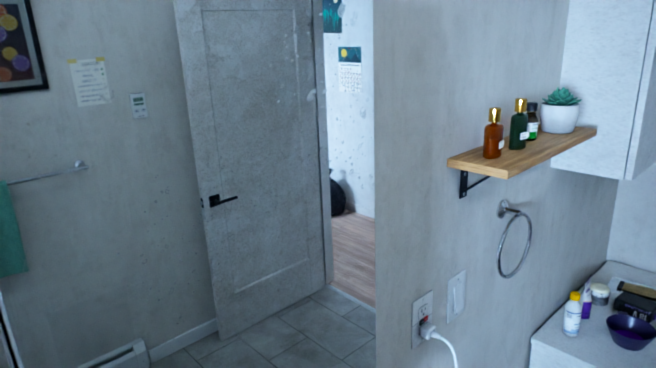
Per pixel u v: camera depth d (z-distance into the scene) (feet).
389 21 2.406
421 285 3.161
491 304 4.008
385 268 2.835
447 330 3.555
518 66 3.450
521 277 4.342
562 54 3.934
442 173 3.049
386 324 2.970
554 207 4.544
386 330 2.984
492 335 4.162
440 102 2.866
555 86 3.972
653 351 4.447
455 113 3.006
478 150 3.188
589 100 3.882
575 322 4.633
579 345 4.574
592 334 4.723
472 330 3.857
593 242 5.675
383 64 2.443
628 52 3.595
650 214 5.701
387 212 2.732
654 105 3.794
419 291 3.160
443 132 2.957
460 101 3.016
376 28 2.351
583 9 3.750
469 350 3.899
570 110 3.440
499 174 2.786
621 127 3.757
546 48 3.704
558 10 3.709
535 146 3.223
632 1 3.497
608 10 3.625
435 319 3.392
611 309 5.109
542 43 3.639
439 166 3.007
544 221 4.442
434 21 2.659
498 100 3.352
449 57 2.832
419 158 2.838
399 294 3.000
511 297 4.278
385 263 2.825
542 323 5.016
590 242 5.591
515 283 4.274
